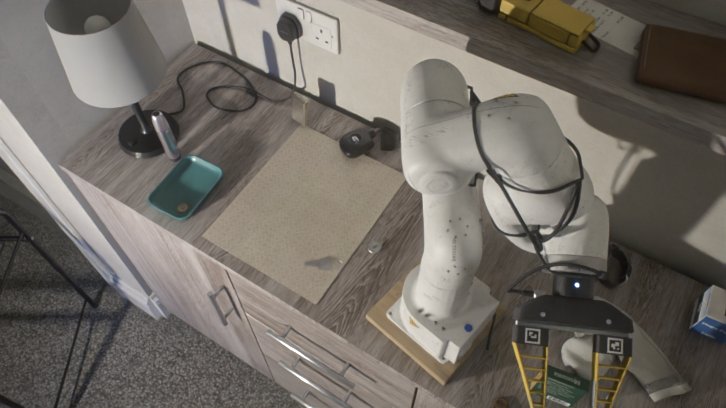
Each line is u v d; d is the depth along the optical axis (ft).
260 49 4.312
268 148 4.067
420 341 3.204
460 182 2.058
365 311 3.396
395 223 3.720
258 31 4.163
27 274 6.554
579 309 2.399
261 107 4.278
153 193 3.811
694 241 3.328
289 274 3.527
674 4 2.430
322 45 3.836
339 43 3.771
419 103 2.124
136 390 5.833
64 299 6.382
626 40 2.335
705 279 3.502
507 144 1.897
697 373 3.178
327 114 4.232
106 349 6.067
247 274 3.537
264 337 4.446
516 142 1.889
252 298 3.797
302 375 4.201
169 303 5.670
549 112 1.919
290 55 4.160
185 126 4.187
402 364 3.223
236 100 4.319
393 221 3.728
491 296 3.108
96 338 6.134
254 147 4.074
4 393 5.838
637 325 3.292
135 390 5.833
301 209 3.782
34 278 6.526
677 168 3.023
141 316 6.260
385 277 3.513
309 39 3.865
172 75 4.468
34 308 6.329
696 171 2.973
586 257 2.369
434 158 1.986
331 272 3.531
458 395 3.128
